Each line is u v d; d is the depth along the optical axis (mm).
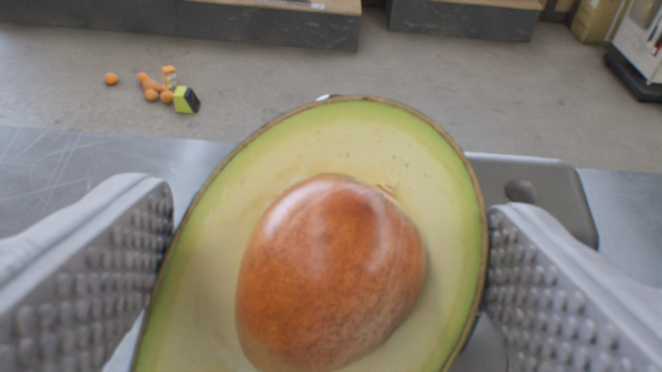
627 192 576
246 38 3001
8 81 2460
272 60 2878
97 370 78
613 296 69
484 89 2835
